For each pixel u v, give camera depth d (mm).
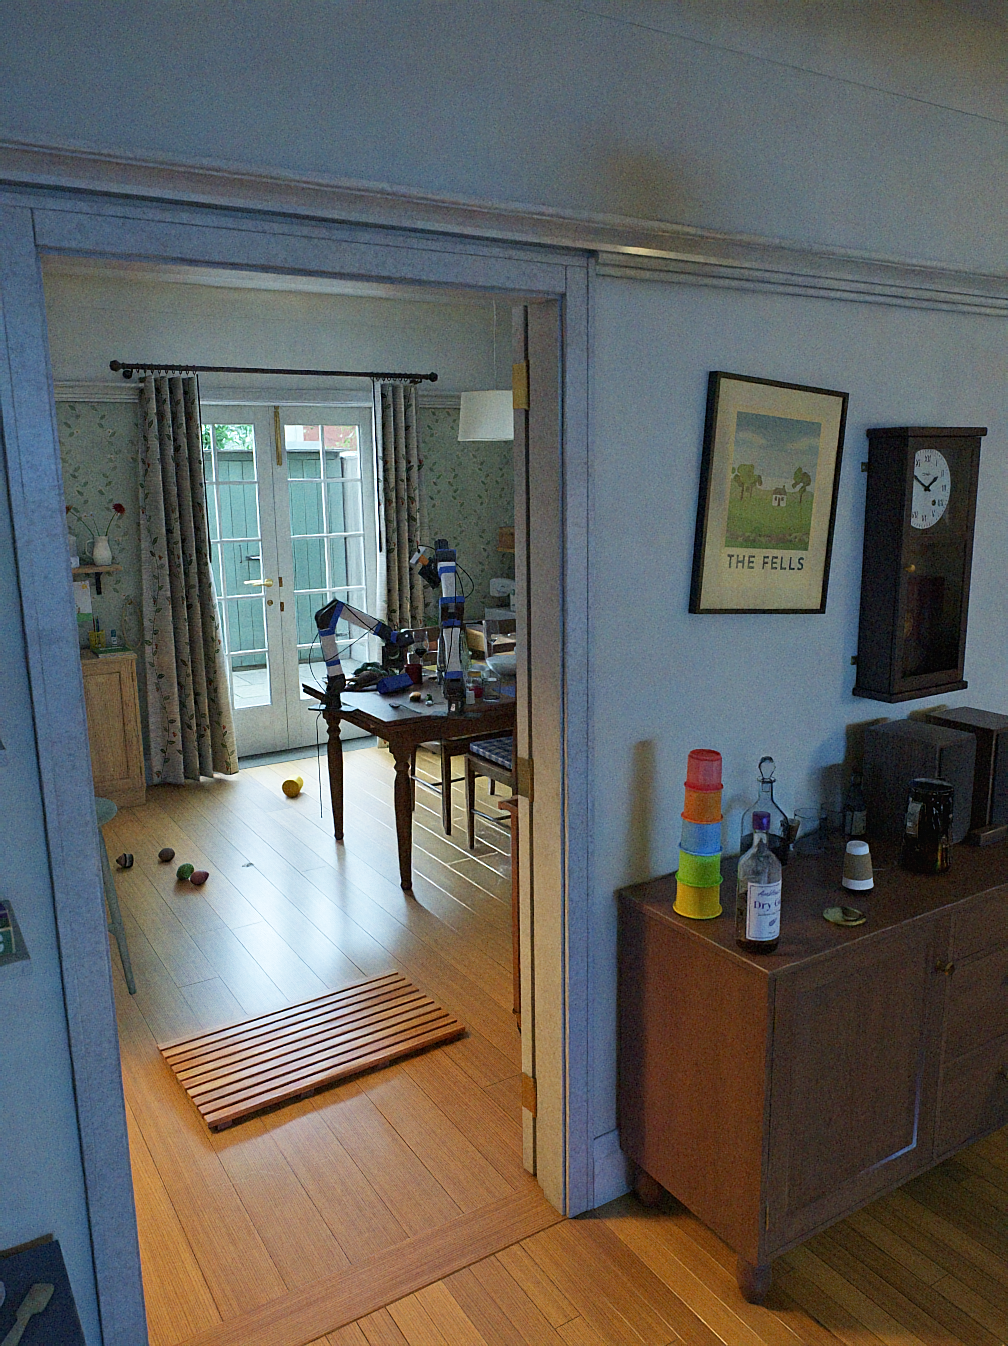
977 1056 2340
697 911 2113
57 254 1499
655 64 1990
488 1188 2460
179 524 5510
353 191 1637
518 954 3062
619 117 1966
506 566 6708
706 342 2169
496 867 4434
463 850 4638
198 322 5441
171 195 1536
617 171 1983
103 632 5335
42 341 1493
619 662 2185
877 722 2677
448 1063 2980
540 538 2107
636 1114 2324
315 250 1683
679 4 1985
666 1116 2228
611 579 2137
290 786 5422
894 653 2494
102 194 1509
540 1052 2382
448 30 1758
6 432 1485
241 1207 2410
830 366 2375
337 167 1695
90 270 4877
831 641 2531
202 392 5495
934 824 2289
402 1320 2083
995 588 2857
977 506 2753
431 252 1791
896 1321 2060
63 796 1612
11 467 1496
